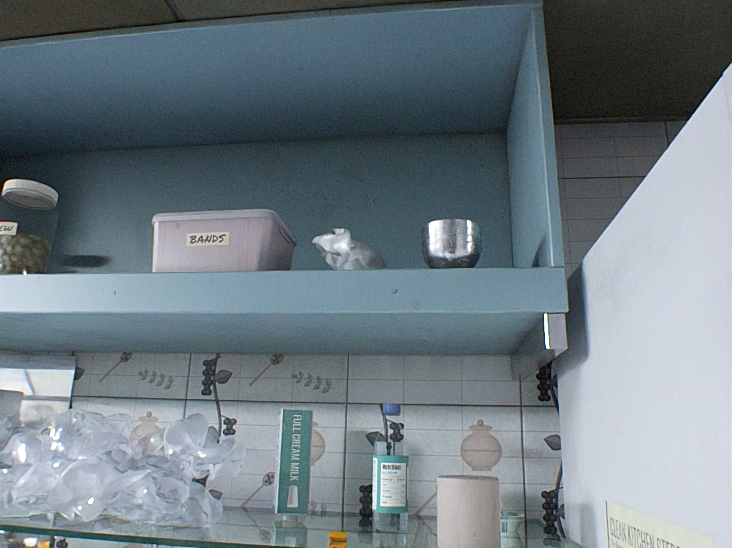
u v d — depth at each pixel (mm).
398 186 1384
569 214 1321
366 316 892
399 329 988
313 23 1041
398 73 1180
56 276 954
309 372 1297
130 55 1138
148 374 1346
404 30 1053
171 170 1483
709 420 451
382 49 1107
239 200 1431
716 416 439
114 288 932
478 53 1110
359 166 1414
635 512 624
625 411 663
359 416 1255
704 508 458
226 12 1049
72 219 1483
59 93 1270
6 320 1017
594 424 799
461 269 864
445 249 887
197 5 1033
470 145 1390
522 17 1009
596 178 1337
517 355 1128
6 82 1229
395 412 1007
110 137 1462
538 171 953
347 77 1198
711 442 447
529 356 978
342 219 1379
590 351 820
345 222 1376
